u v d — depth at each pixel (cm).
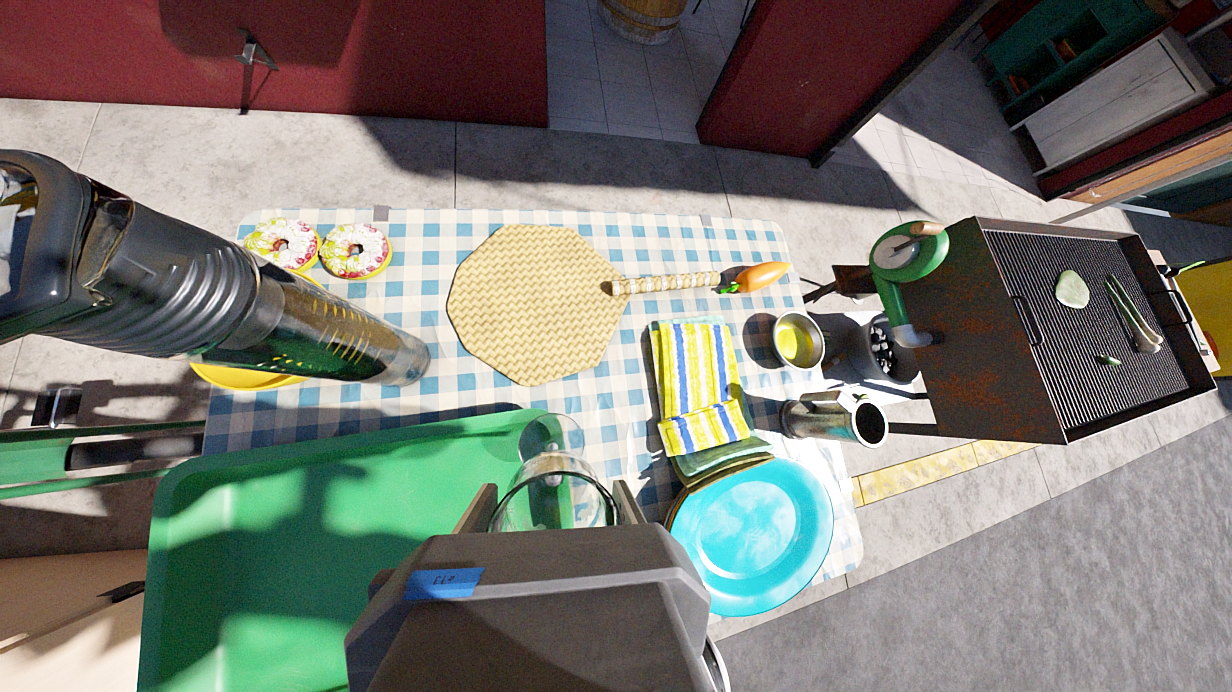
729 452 32.9
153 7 77.9
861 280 66.8
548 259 37.3
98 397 80.0
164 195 95.5
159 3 77.4
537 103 124.7
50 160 7.8
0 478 29.4
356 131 116.2
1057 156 231.3
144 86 95.4
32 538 70.3
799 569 32.5
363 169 113.3
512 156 129.3
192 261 10.5
